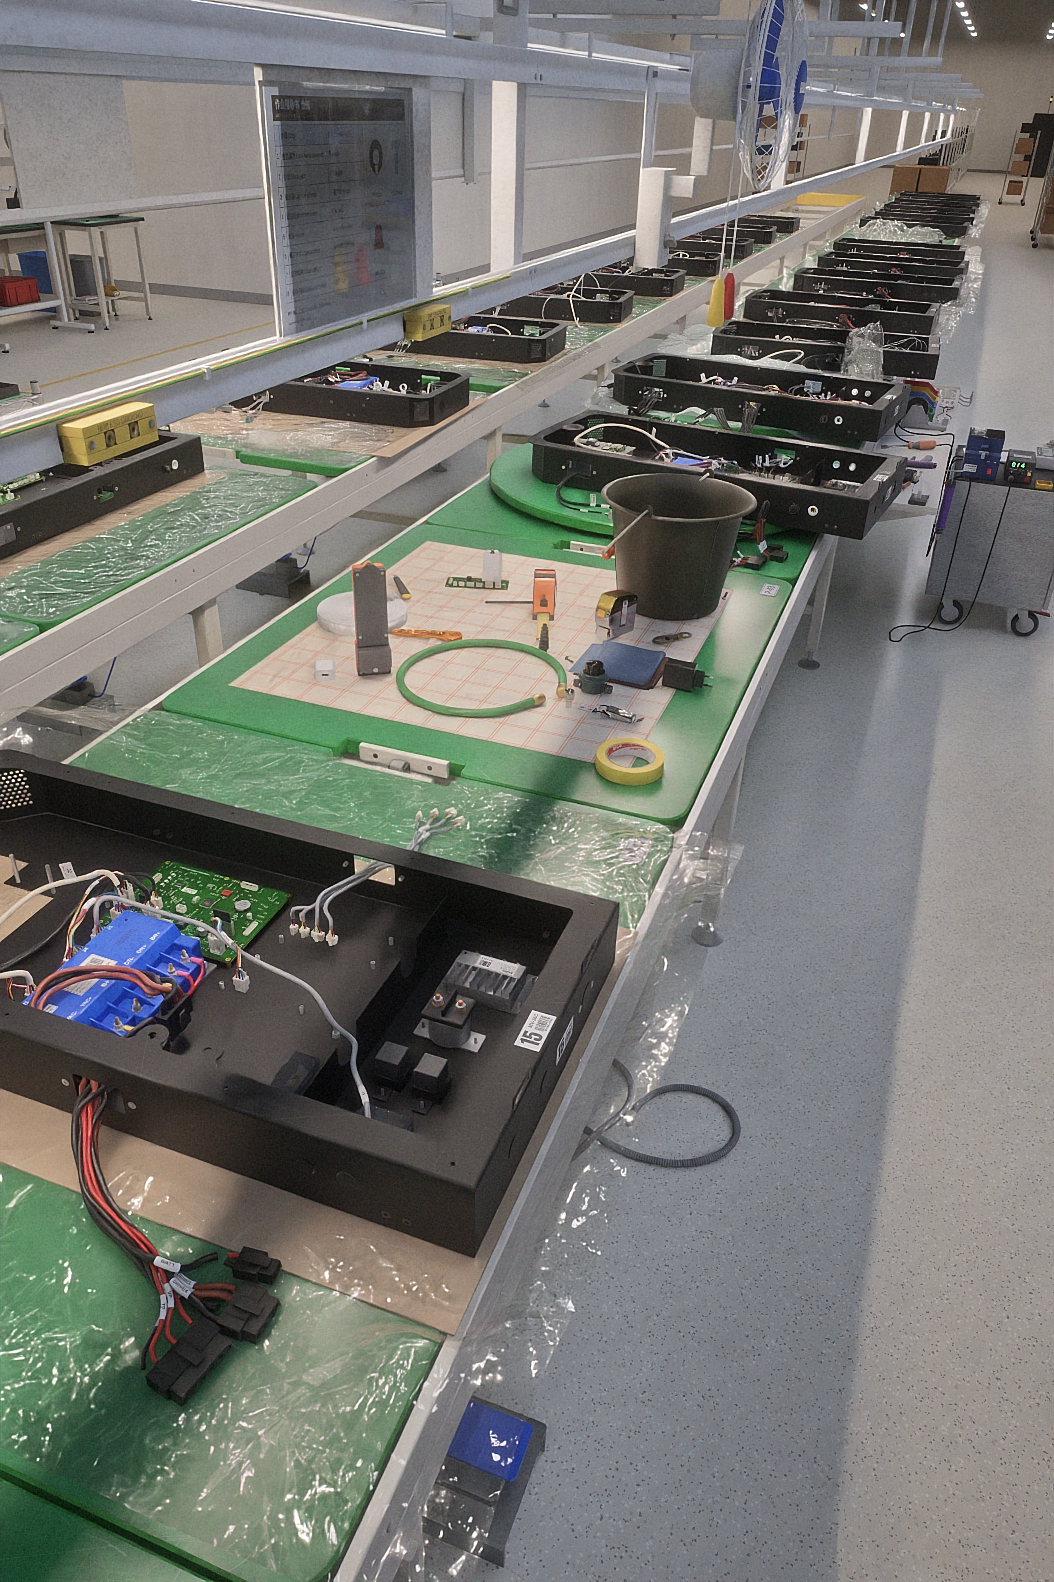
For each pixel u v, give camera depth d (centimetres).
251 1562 81.5
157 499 290.7
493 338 453.0
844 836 309.1
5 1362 93.7
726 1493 161.5
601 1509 159.2
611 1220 200.5
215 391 104.3
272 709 194.3
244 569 279.4
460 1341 97.2
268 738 185.6
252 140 980.4
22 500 255.5
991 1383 176.8
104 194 244.4
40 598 233.2
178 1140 110.9
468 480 587.1
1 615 225.6
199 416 365.9
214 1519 83.9
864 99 503.9
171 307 1024.0
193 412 101.8
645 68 202.7
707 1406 172.3
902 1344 181.9
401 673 204.3
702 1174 209.7
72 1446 88.1
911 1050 239.2
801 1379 176.4
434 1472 97.9
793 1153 214.6
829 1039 241.2
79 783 152.6
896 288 634.1
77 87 231.1
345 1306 99.0
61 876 150.6
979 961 265.0
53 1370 93.3
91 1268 101.4
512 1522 151.9
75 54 259.3
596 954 126.9
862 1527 158.2
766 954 264.9
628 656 215.2
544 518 282.2
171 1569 81.0
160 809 154.6
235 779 174.2
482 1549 151.9
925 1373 177.8
